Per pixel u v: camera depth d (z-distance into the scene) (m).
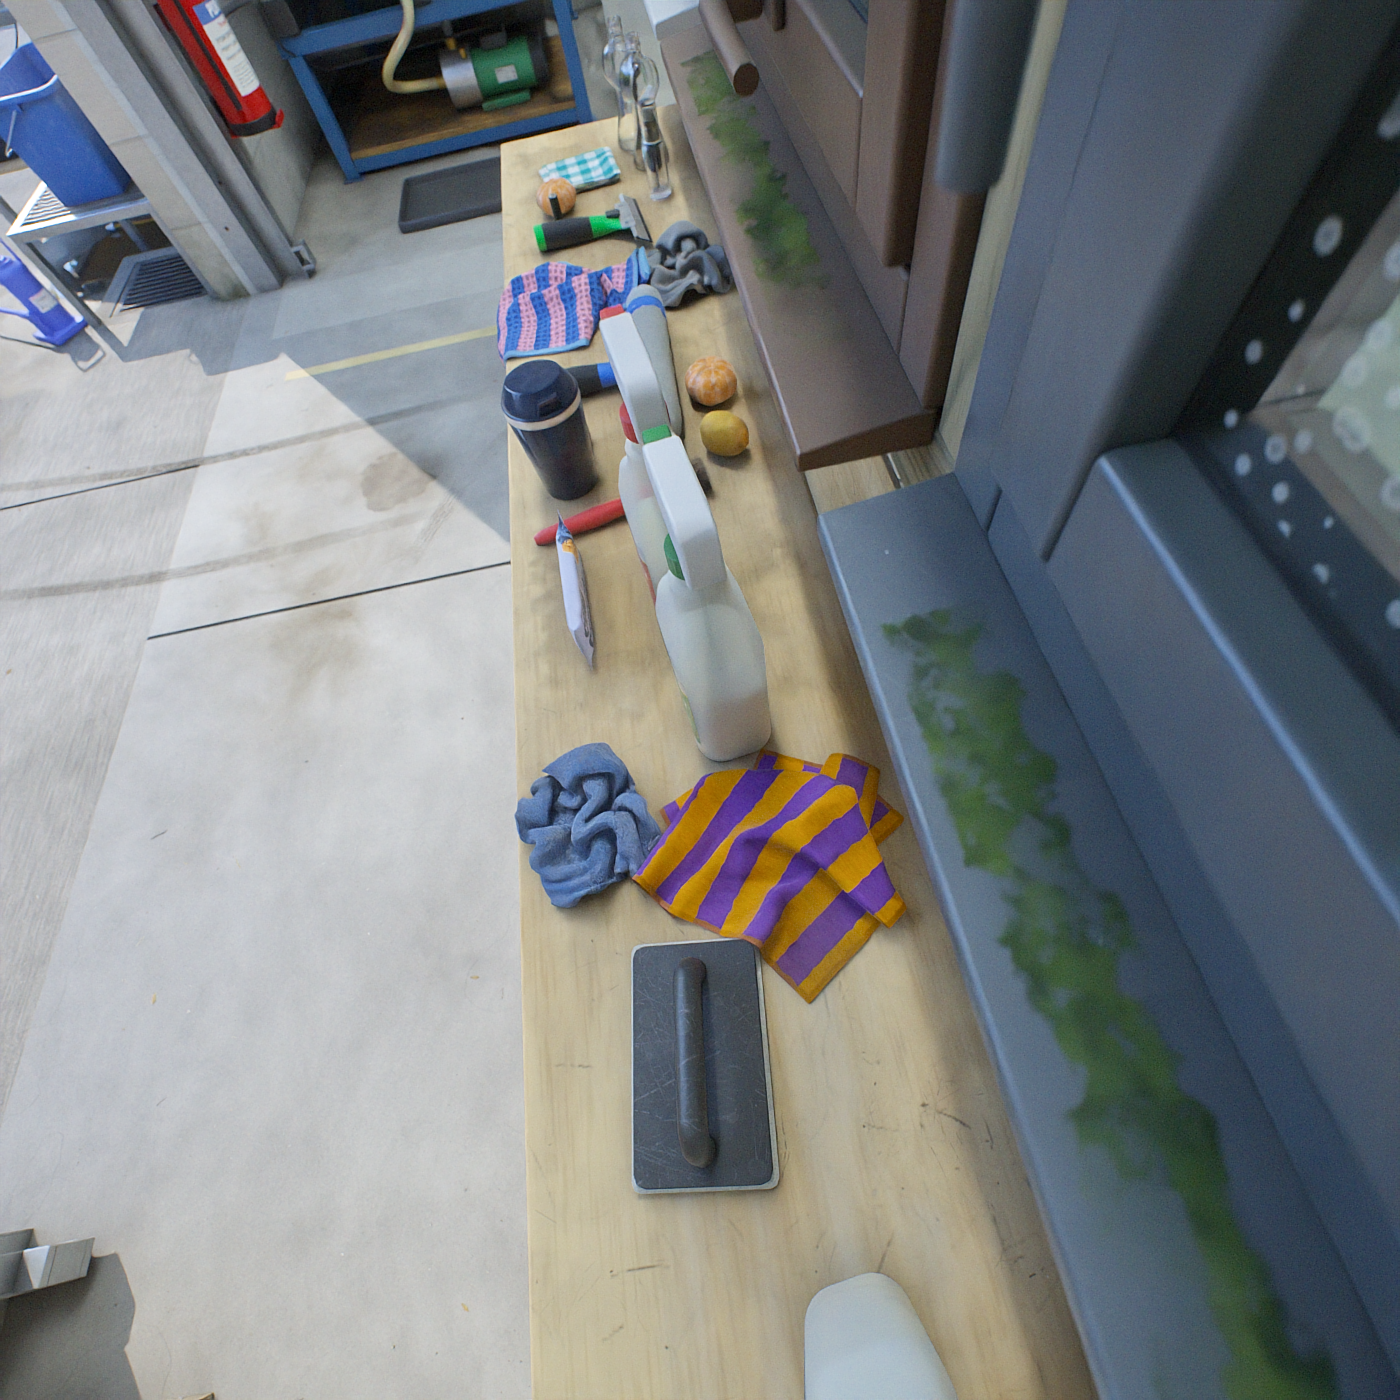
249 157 2.332
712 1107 0.460
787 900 0.527
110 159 2.133
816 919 0.523
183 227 2.165
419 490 1.760
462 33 2.473
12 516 1.937
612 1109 0.485
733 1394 0.405
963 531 0.322
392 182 2.632
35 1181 1.092
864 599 0.321
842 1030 0.489
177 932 1.264
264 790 1.387
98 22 1.762
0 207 2.721
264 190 2.387
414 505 1.735
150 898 1.304
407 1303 0.952
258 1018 1.168
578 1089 0.493
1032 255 0.233
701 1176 0.443
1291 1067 0.188
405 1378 0.914
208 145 2.054
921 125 0.293
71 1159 1.100
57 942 1.286
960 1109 0.457
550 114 2.601
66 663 1.632
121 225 2.631
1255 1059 0.202
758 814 0.561
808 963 0.512
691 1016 0.447
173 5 1.928
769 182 0.501
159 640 1.627
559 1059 0.505
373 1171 1.035
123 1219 1.049
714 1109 0.460
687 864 0.553
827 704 0.615
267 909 1.262
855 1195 0.443
